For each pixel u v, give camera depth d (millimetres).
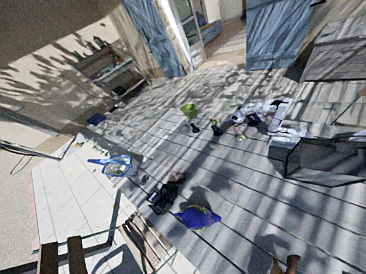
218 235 445
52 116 2822
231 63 2748
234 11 5125
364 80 1369
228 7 5008
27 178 2720
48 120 2802
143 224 821
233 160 602
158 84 3520
